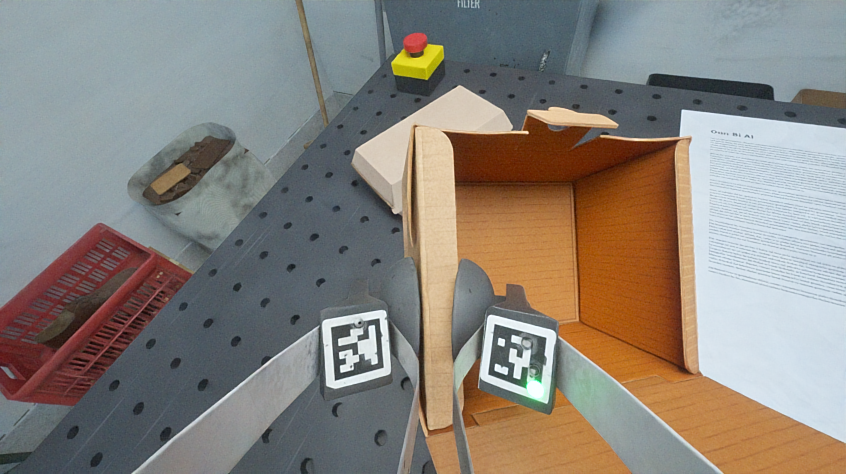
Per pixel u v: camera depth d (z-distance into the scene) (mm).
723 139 417
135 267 1065
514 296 101
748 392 272
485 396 131
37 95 810
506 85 550
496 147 138
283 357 70
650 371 148
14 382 758
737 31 800
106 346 838
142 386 361
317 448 300
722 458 101
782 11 739
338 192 476
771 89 802
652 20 859
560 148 146
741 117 432
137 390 359
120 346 864
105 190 988
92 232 967
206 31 1092
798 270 317
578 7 567
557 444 107
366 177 422
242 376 349
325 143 543
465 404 126
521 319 85
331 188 483
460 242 180
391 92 593
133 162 1028
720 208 366
